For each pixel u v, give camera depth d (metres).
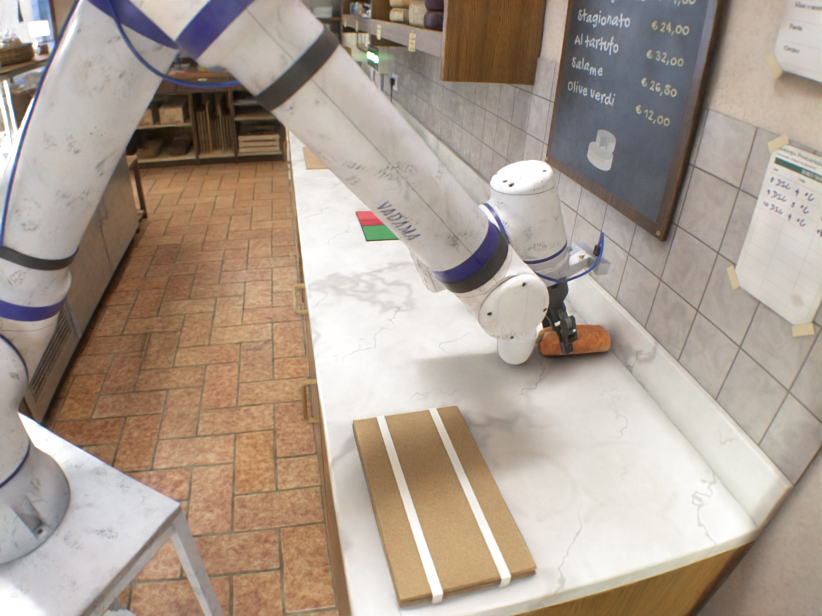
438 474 0.716
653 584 0.656
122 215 2.985
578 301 1.127
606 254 1.029
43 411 1.846
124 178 3.043
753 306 0.673
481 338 1.037
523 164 0.803
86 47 0.495
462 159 1.813
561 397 0.894
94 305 2.454
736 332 0.709
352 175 0.538
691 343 0.807
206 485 1.768
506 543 0.624
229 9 0.401
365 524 0.662
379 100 0.511
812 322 0.577
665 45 0.761
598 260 0.850
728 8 0.643
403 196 0.553
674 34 0.736
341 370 0.932
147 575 1.451
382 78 2.270
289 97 0.471
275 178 4.638
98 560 0.614
